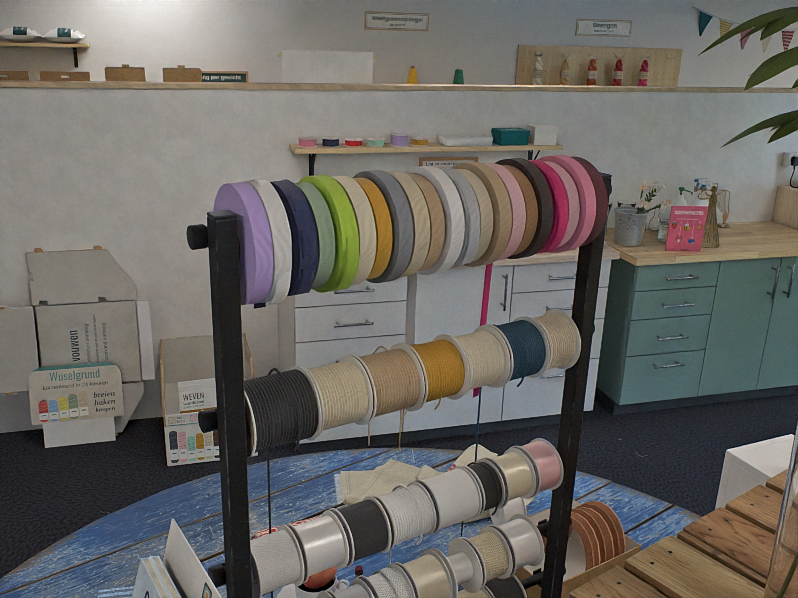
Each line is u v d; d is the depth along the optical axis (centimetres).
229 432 87.0
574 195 103.3
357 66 360.5
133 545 168.4
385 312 333.3
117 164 338.3
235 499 90.1
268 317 380.0
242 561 93.3
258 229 79.5
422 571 115.3
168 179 346.2
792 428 388.5
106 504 311.6
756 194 435.0
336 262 86.2
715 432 382.4
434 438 369.1
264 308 378.0
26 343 344.3
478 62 617.4
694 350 389.3
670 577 95.7
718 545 102.0
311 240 82.5
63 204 337.6
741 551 100.9
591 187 104.1
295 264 83.6
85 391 353.4
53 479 327.4
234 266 81.4
